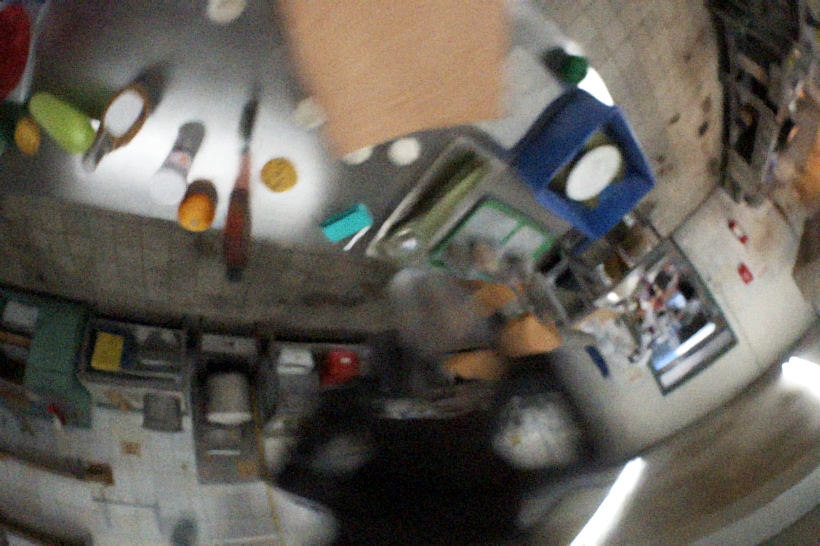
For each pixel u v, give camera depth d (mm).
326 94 186
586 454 78
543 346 1891
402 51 173
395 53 173
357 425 111
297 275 2103
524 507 67
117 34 221
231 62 372
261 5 313
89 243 1185
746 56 877
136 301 1710
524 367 123
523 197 883
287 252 1894
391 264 2334
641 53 1242
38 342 987
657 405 3614
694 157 2317
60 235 1021
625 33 1123
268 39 366
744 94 1171
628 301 2335
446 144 658
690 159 2328
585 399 91
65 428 1111
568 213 881
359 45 163
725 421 2148
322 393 140
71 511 724
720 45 1086
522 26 448
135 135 342
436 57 182
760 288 2458
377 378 150
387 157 644
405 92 203
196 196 516
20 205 701
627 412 4010
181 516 1397
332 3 134
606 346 2532
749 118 1453
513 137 680
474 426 95
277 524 1801
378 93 197
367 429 108
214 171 524
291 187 614
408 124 227
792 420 855
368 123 215
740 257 2797
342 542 52
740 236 2721
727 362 2782
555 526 2608
